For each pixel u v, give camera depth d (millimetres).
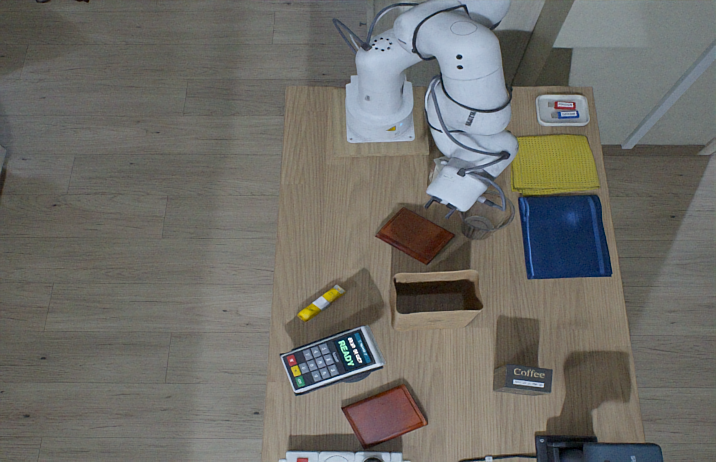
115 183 2342
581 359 1175
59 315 2154
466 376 1166
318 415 1143
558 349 1182
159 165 2368
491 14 925
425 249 1240
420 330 1200
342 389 1160
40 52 2572
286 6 2644
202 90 2491
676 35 1663
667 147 2294
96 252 2239
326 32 2590
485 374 1167
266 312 2148
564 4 1613
